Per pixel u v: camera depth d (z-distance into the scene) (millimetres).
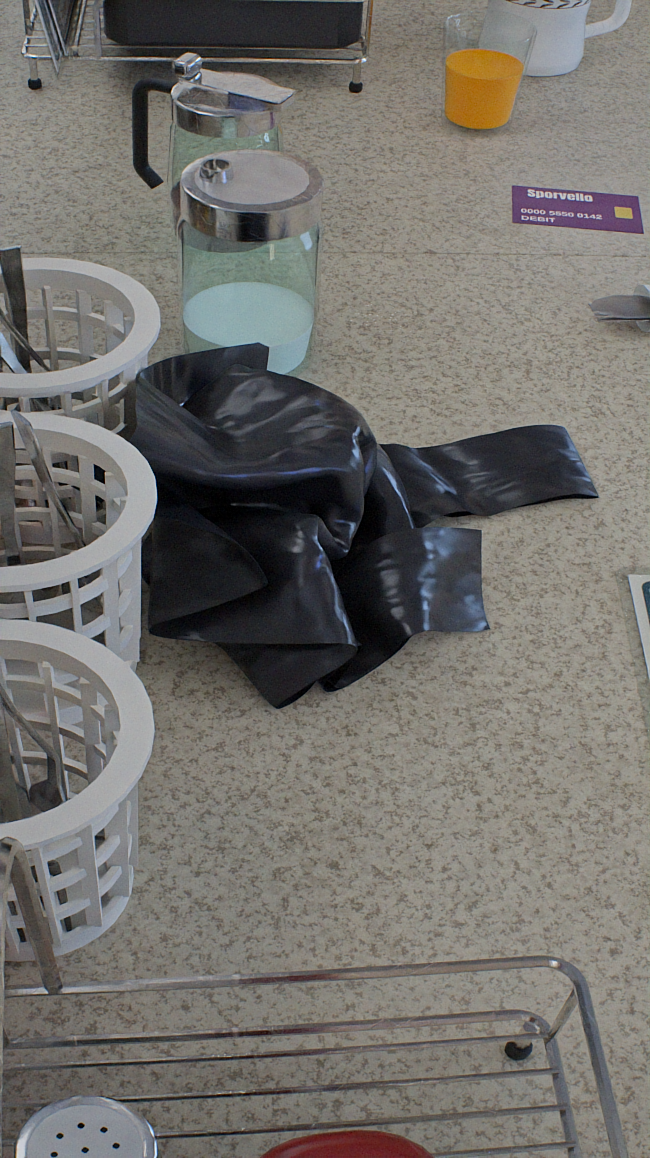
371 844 635
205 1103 546
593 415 849
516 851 635
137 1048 561
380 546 701
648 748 678
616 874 628
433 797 654
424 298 924
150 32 1067
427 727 682
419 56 1170
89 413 682
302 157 1043
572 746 677
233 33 1071
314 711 686
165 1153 531
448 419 840
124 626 659
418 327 901
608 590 749
